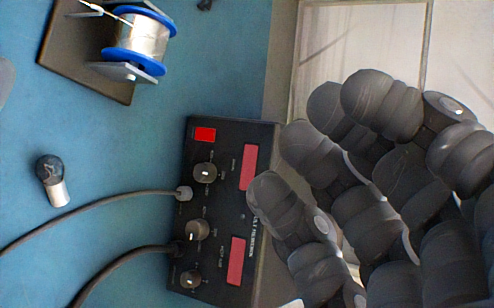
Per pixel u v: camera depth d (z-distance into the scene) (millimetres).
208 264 499
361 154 121
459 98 647
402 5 686
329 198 135
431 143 95
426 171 111
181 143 540
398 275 112
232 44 606
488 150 88
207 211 505
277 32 707
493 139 90
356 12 721
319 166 133
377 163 118
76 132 415
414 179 110
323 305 129
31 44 368
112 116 448
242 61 630
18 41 358
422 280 97
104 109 439
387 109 97
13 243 369
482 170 87
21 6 357
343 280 131
